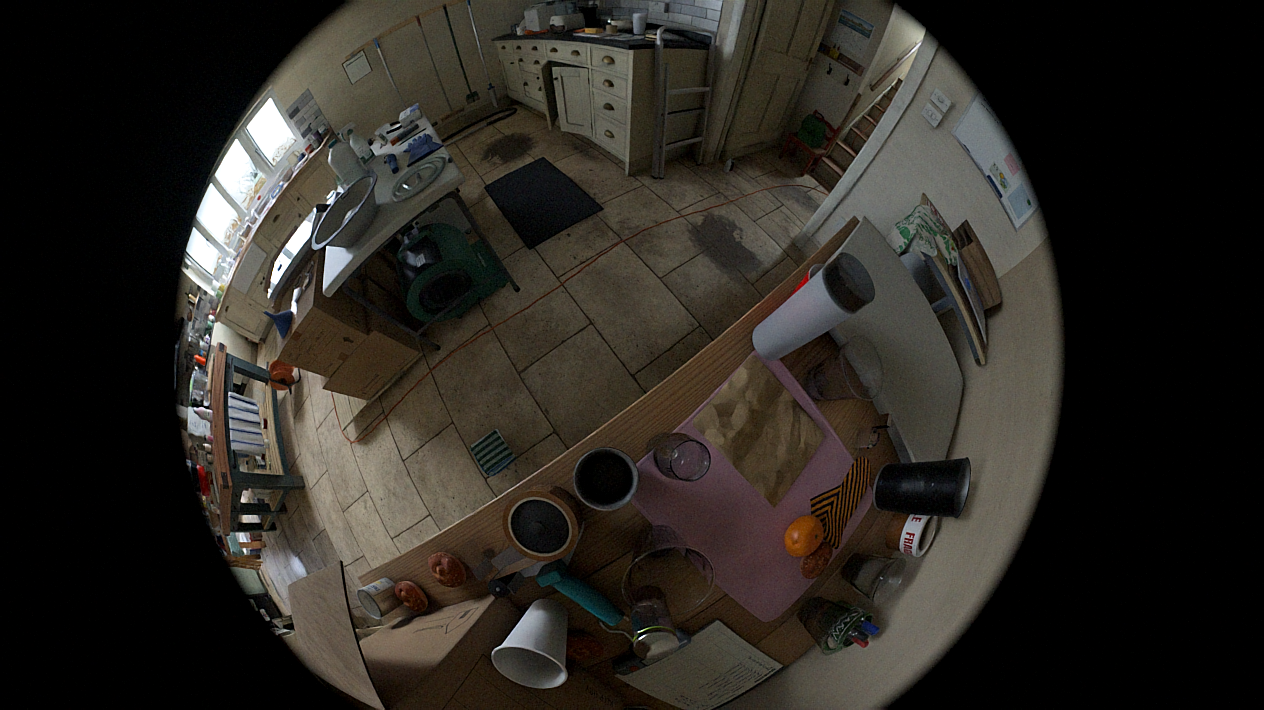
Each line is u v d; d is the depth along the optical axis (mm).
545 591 290
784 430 360
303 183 805
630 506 334
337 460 988
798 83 1043
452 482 1022
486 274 1182
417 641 135
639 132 1255
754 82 964
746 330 410
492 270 1188
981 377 290
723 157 1602
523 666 163
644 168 1567
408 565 280
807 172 1719
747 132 1444
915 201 574
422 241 911
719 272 1343
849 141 1403
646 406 375
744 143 1538
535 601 279
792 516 321
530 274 1328
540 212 1451
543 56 1109
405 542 897
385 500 958
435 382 1159
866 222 474
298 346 505
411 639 140
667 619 216
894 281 421
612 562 310
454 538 307
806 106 1303
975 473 174
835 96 1000
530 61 1235
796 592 274
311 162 745
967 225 333
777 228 1462
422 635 154
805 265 454
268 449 725
